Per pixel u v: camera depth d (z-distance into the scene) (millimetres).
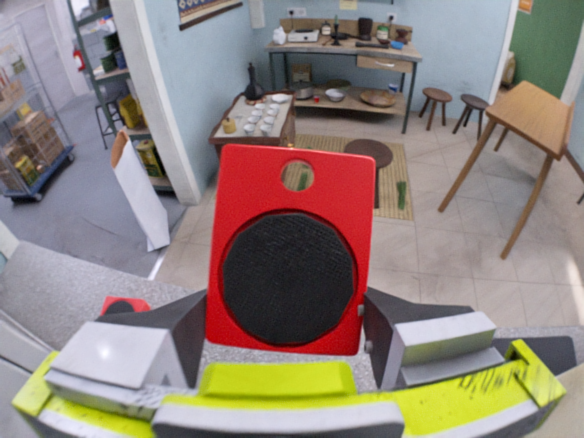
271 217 134
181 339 100
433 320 90
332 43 1903
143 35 996
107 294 417
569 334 307
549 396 55
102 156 2423
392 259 1505
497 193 1803
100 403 60
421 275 1426
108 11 915
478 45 1899
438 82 2310
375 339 112
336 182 137
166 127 1386
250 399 53
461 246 1525
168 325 96
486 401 63
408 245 1558
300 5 2042
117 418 62
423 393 72
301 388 54
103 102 1343
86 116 3263
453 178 1919
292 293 132
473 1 1605
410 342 81
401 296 1358
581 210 1645
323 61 2436
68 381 61
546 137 996
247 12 2046
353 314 133
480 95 2263
